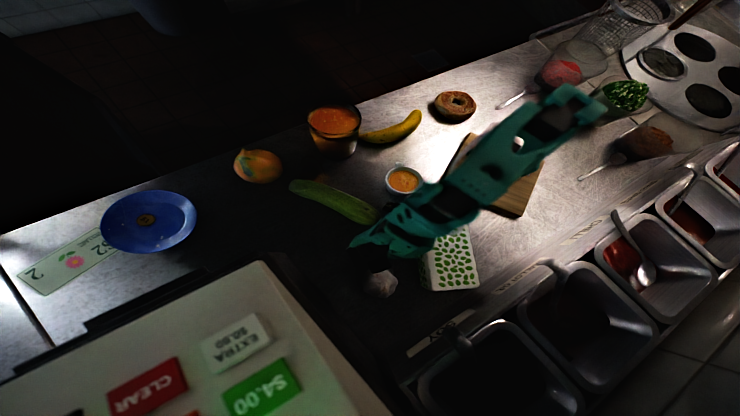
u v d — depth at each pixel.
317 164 0.443
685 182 0.411
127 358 0.229
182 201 0.380
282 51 1.533
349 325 0.375
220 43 1.487
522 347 0.311
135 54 1.388
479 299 0.368
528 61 0.594
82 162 0.679
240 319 0.245
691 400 0.266
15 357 0.312
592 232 0.390
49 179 0.536
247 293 0.259
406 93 0.516
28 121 0.620
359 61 1.595
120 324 0.260
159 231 0.371
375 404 0.248
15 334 0.318
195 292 0.260
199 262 0.371
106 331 0.257
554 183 0.503
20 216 0.422
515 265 0.421
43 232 0.355
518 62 0.588
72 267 0.347
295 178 0.430
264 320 0.244
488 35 1.833
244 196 0.409
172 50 1.428
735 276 0.381
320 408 0.206
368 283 0.358
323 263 0.396
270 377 0.213
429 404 0.267
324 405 0.207
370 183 0.447
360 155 0.460
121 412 0.203
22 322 0.323
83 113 0.957
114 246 0.346
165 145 1.266
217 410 0.206
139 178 0.887
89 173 0.668
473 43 1.787
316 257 0.397
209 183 0.407
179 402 0.210
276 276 0.294
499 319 0.409
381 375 0.316
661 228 0.379
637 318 0.336
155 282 0.356
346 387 0.220
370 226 0.424
